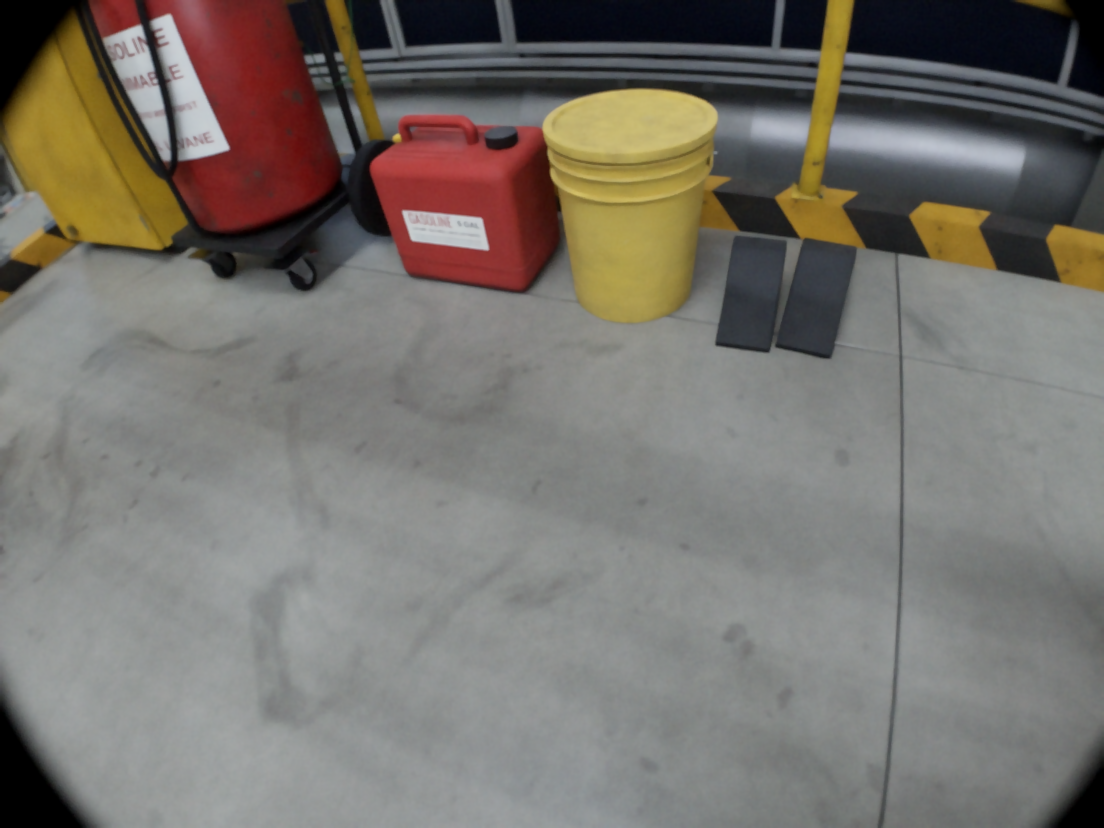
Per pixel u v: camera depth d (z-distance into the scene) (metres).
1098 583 0.686
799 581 0.753
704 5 2.182
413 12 2.627
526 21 2.487
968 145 2.187
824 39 1.016
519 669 0.711
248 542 0.880
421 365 1.135
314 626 0.774
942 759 0.581
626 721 0.656
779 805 0.576
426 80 3.005
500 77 2.850
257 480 0.968
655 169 0.904
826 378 1.003
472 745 0.652
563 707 0.674
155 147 1.025
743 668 0.684
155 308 1.410
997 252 1.147
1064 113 1.874
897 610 0.712
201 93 1.000
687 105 1.005
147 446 1.055
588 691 0.685
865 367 1.012
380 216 1.418
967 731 0.596
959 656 0.657
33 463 1.056
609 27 2.384
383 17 2.695
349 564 0.838
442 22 2.619
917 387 0.967
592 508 0.865
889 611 0.709
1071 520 0.757
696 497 0.861
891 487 0.836
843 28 0.981
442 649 0.738
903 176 2.348
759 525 0.818
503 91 2.876
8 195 3.336
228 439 1.045
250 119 1.078
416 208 1.177
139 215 1.440
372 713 0.686
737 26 2.197
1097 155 1.998
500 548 0.834
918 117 2.246
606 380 1.054
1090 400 0.903
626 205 0.952
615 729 0.651
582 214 1.006
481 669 0.715
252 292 1.399
